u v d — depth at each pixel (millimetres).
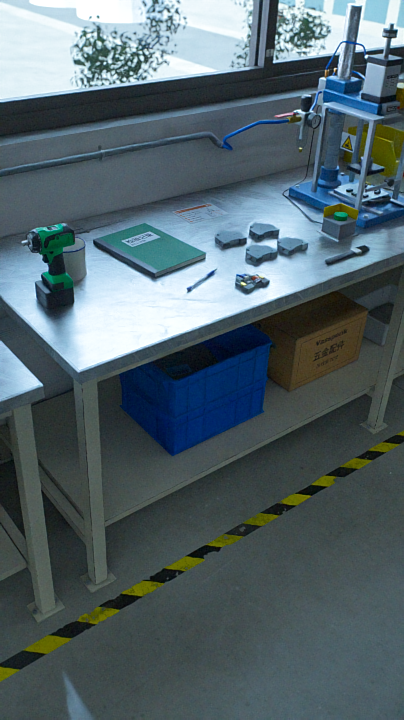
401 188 2419
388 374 2354
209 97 2290
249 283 1784
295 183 2420
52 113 1980
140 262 1833
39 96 1944
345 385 2443
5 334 2151
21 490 1569
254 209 2208
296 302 1846
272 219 2146
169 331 1582
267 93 2436
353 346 2515
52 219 2058
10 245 1922
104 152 2022
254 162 2452
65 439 2150
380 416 2469
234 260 1898
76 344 1523
